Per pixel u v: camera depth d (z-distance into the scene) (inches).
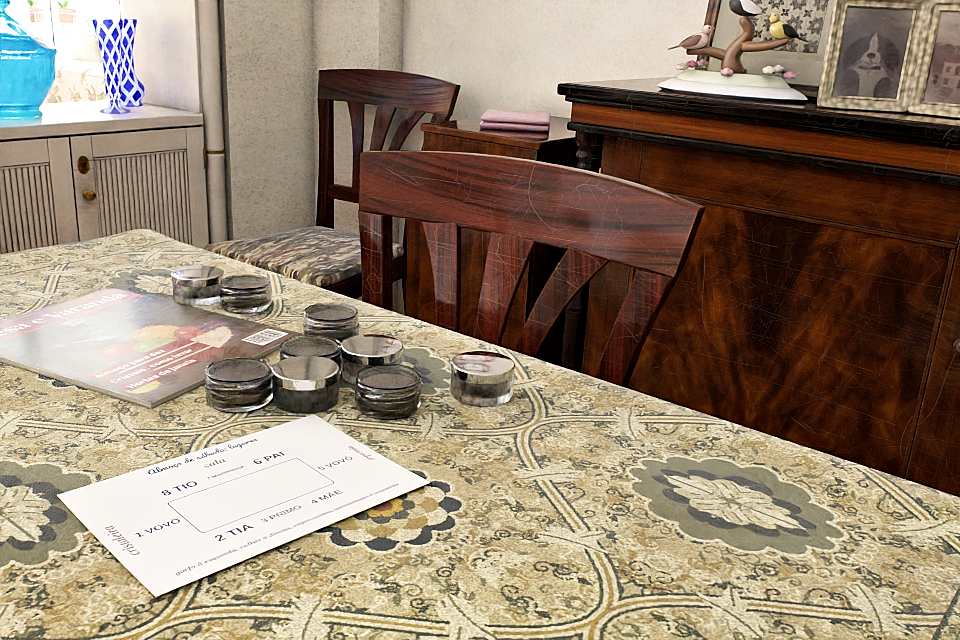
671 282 40.66
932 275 58.38
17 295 40.17
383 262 49.34
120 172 94.39
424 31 103.16
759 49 64.92
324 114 103.91
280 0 104.07
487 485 26.39
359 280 90.67
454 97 94.72
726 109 62.24
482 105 100.38
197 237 103.46
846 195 60.38
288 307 40.42
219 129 101.74
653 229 41.47
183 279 39.61
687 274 69.29
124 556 22.12
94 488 24.95
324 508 24.61
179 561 22.01
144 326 36.62
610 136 70.52
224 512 24.22
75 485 25.22
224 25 99.26
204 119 100.87
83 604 20.40
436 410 31.06
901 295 59.85
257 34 102.76
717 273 67.72
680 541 24.09
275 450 27.63
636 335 41.47
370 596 21.20
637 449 29.04
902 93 59.75
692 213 40.10
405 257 98.11
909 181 57.75
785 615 21.32
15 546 22.36
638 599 21.62
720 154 65.23
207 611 20.39
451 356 35.69
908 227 58.41
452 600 21.22
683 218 40.40
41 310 37.78
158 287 42.25
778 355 66.17
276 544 22.85
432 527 24.13
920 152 56.10
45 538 22.75
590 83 70.80
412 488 25.82
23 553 22.10
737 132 63.10
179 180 100.09
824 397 64.71
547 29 93.00
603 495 26.18
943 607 21.91
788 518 25.48
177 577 21.38
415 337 37.37
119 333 35.74
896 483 27.31
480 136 78.90
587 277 43.66
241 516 24.07
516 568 22.56
